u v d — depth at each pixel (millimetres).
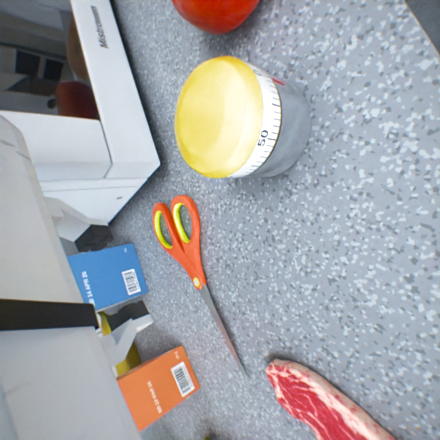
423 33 104
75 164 193
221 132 118
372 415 142
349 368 150
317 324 162
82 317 101
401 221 121
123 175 238
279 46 155
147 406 238
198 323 261
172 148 252
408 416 128
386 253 128
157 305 322
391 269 127
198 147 131
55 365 83
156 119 266
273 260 181
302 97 143
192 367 282
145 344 368
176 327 295
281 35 153
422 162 112
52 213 133
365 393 144
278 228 175
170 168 259
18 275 92
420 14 729
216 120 119
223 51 188
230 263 214
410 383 126
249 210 191
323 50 136
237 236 204
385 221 127
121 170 227
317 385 157
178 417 326
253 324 204
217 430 263
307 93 147
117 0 296
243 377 221
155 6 242
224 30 160
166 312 307
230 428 246
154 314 332
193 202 236
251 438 225
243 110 111
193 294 260
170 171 260
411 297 122
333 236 148
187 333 279
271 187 174
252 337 207
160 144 267
